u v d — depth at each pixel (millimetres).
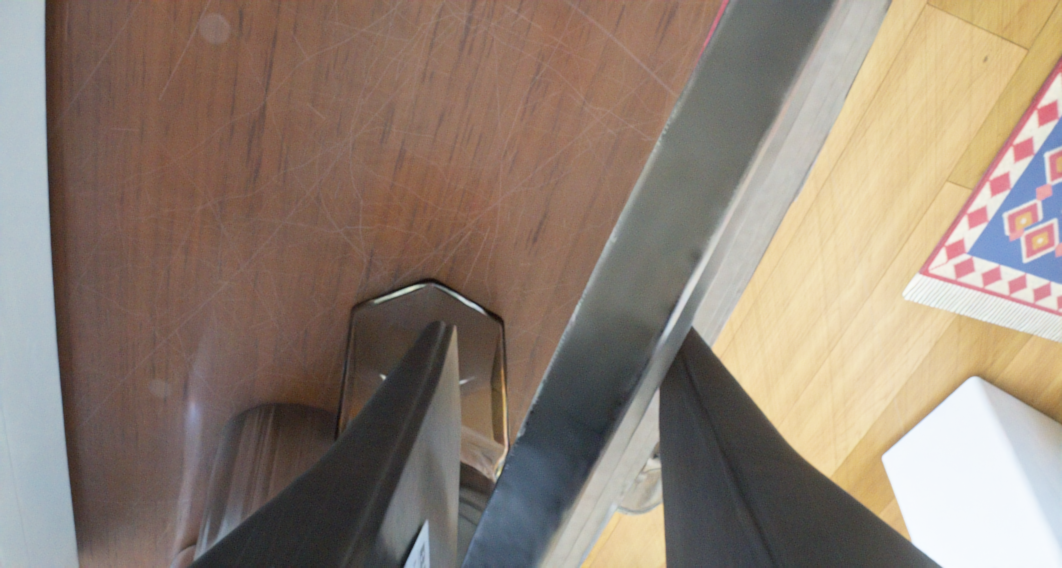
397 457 66
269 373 340
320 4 246
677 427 80
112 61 252
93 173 276
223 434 356
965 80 1145
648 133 281
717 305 110
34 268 265
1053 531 1290
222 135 271
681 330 79
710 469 66
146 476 378
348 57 258
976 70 1136
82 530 404
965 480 1464
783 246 1318
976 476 1446
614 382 58
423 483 72
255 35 251
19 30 211
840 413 1581
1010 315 1448
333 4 247
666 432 87
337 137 275
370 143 277
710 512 66
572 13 253
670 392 84
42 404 300
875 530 55
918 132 1197
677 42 261
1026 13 1081
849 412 1581
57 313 314
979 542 1393
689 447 74
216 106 265
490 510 67
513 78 266
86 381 338
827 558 52
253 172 281
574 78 267
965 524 1432
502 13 252
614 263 56
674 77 269
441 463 80
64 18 241
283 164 280
